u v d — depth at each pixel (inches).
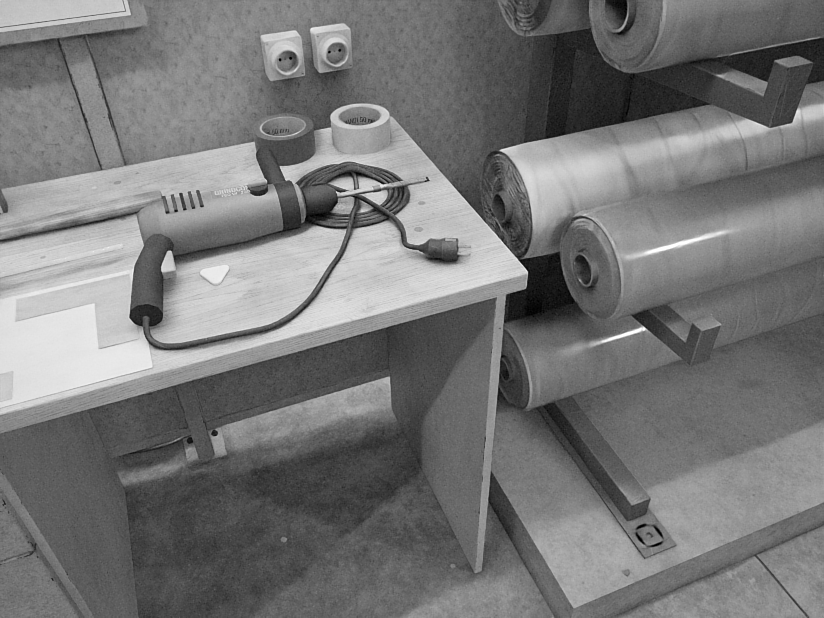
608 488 61.54
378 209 44.08
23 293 39.03
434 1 52.52
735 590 60.41
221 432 74.28
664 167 52.46
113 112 48.70
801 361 74.61
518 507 61.52
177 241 39.83
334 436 73.93
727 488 62.68
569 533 59.51
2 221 44.65
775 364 74.33
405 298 38.18
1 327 36.81
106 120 48.42
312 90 53.10
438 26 53.81
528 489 62.92
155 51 47.37
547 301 77.62
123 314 37.39
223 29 48.15
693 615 58.81
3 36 42.64
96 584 48.49
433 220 43.97
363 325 37.42
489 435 50.12
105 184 47.99
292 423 75.38
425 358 59.23
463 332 48.75
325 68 50.54
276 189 41.59
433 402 60.36
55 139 48.33
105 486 60.37
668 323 48.33
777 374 73.22
